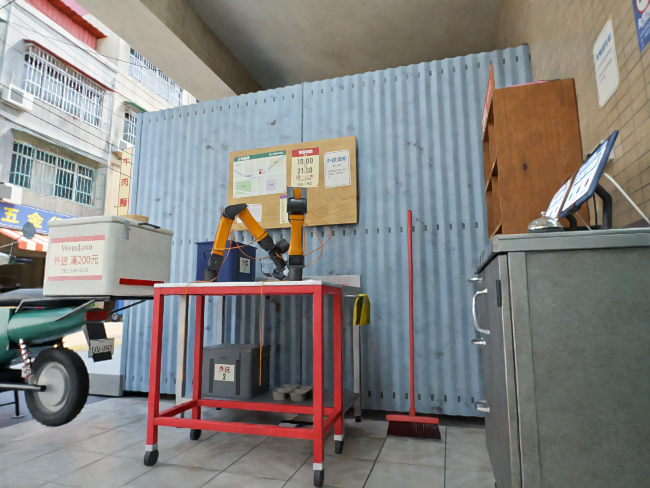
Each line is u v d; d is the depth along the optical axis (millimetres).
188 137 3109
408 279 2452
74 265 1939
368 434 2102
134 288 2017
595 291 857
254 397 2226
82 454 1817
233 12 3437
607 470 806
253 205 2788
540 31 2169
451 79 2550
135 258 2033
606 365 832
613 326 838
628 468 796
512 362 879
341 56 4074
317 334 1571
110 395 2970
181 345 2276
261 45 3889
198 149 3062
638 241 832
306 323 2608
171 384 2853
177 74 3684
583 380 841
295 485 1514
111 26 3025
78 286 1914
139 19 2955
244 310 2756
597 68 1415
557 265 886
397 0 3310
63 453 1827
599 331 845
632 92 1170
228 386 2231
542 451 845
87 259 1919
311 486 1505
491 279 1084
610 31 1289
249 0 3301
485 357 1392
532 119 1697
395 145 2602
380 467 1676
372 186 2605
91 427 2219
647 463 787
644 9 1066
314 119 2802
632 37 1148
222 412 2539
